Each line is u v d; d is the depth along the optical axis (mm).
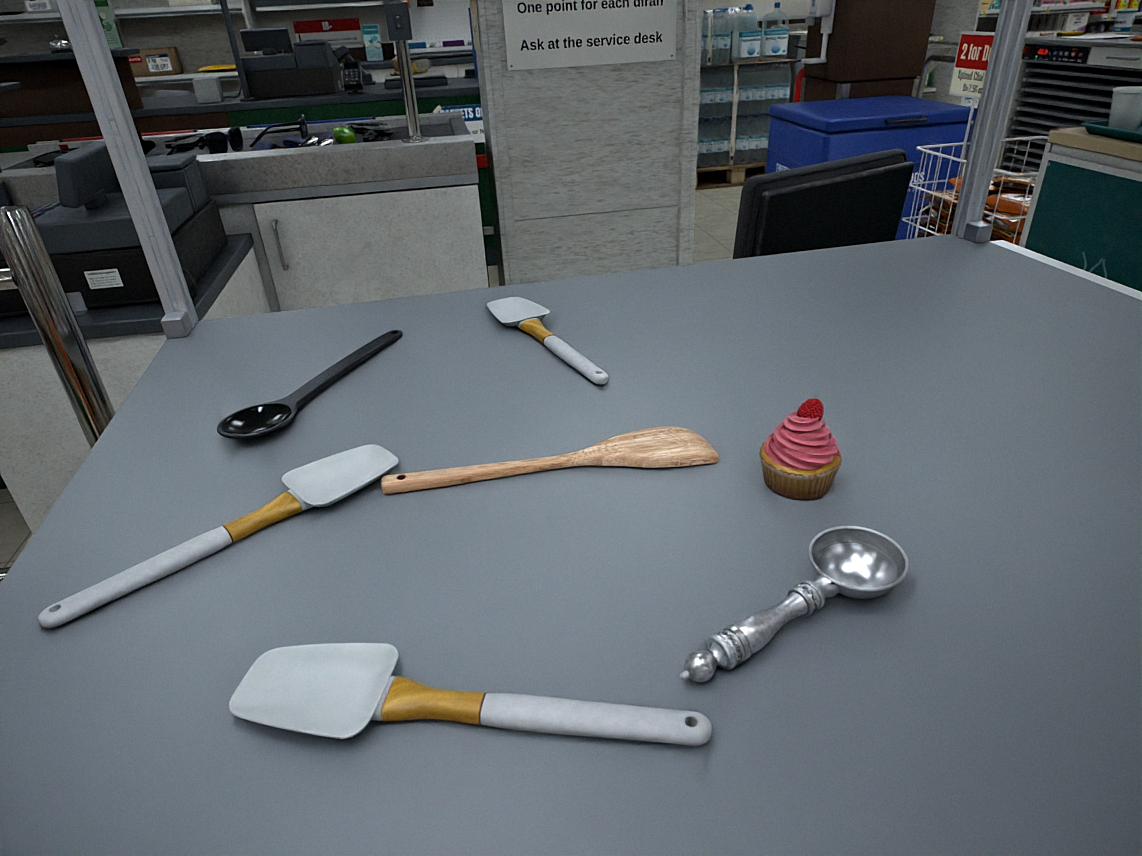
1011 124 4231
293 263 1958
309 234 1929
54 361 1005
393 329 963
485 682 454
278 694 446
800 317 935
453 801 387
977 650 458
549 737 418
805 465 582
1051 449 648
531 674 457
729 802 379
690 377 803
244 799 393
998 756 395
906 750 400
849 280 1045
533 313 968
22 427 1448
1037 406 714
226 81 4749
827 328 901
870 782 385
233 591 536
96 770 413
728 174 5137
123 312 1414
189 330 984
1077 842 354
